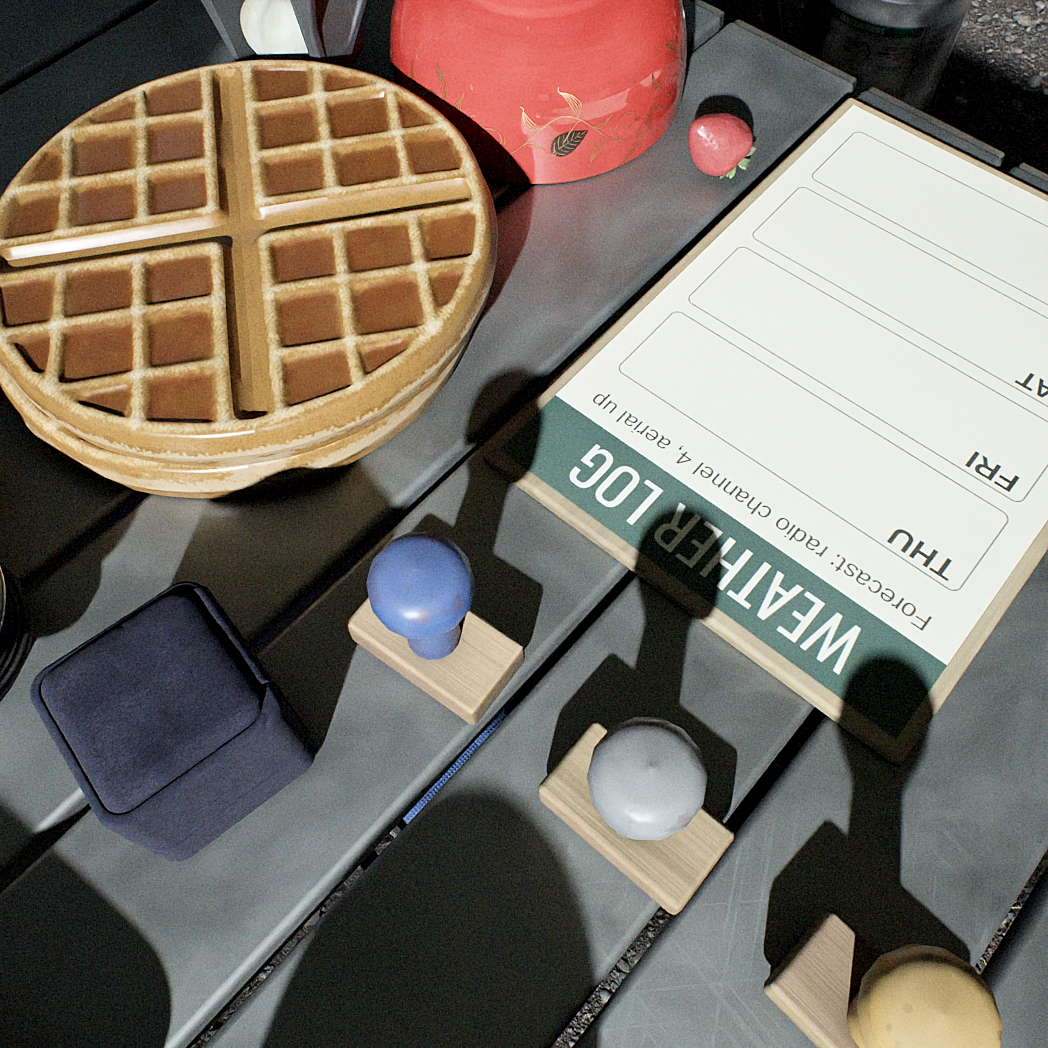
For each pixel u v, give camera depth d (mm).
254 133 362
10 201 347
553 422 337
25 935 266
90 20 458
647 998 256
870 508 318
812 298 361
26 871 275
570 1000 256
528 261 381
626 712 293
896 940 262
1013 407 336
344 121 367
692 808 225
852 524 316
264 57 412
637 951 922
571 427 336
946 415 335
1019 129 1451
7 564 321
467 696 280
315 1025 255
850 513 318
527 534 323
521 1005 256
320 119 365
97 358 315
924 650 295
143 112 368
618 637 305
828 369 346
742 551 312
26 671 303
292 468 321
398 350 314
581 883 270
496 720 610
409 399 323
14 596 296
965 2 1085
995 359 346
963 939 262
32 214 347
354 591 314
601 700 295
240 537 324
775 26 1251
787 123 416
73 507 331
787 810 279
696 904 267
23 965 263
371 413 311
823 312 358
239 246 341
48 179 352
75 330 320
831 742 288
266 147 360
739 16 1591
